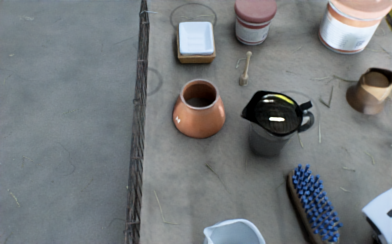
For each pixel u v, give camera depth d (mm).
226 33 1055
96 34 2184
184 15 1097
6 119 1838
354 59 1001
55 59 2068
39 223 1543
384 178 802
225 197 775
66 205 1588
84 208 1581
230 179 799
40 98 1913
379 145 849
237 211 758
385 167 817
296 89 941
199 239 726
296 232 735
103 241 1503
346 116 895
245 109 747
